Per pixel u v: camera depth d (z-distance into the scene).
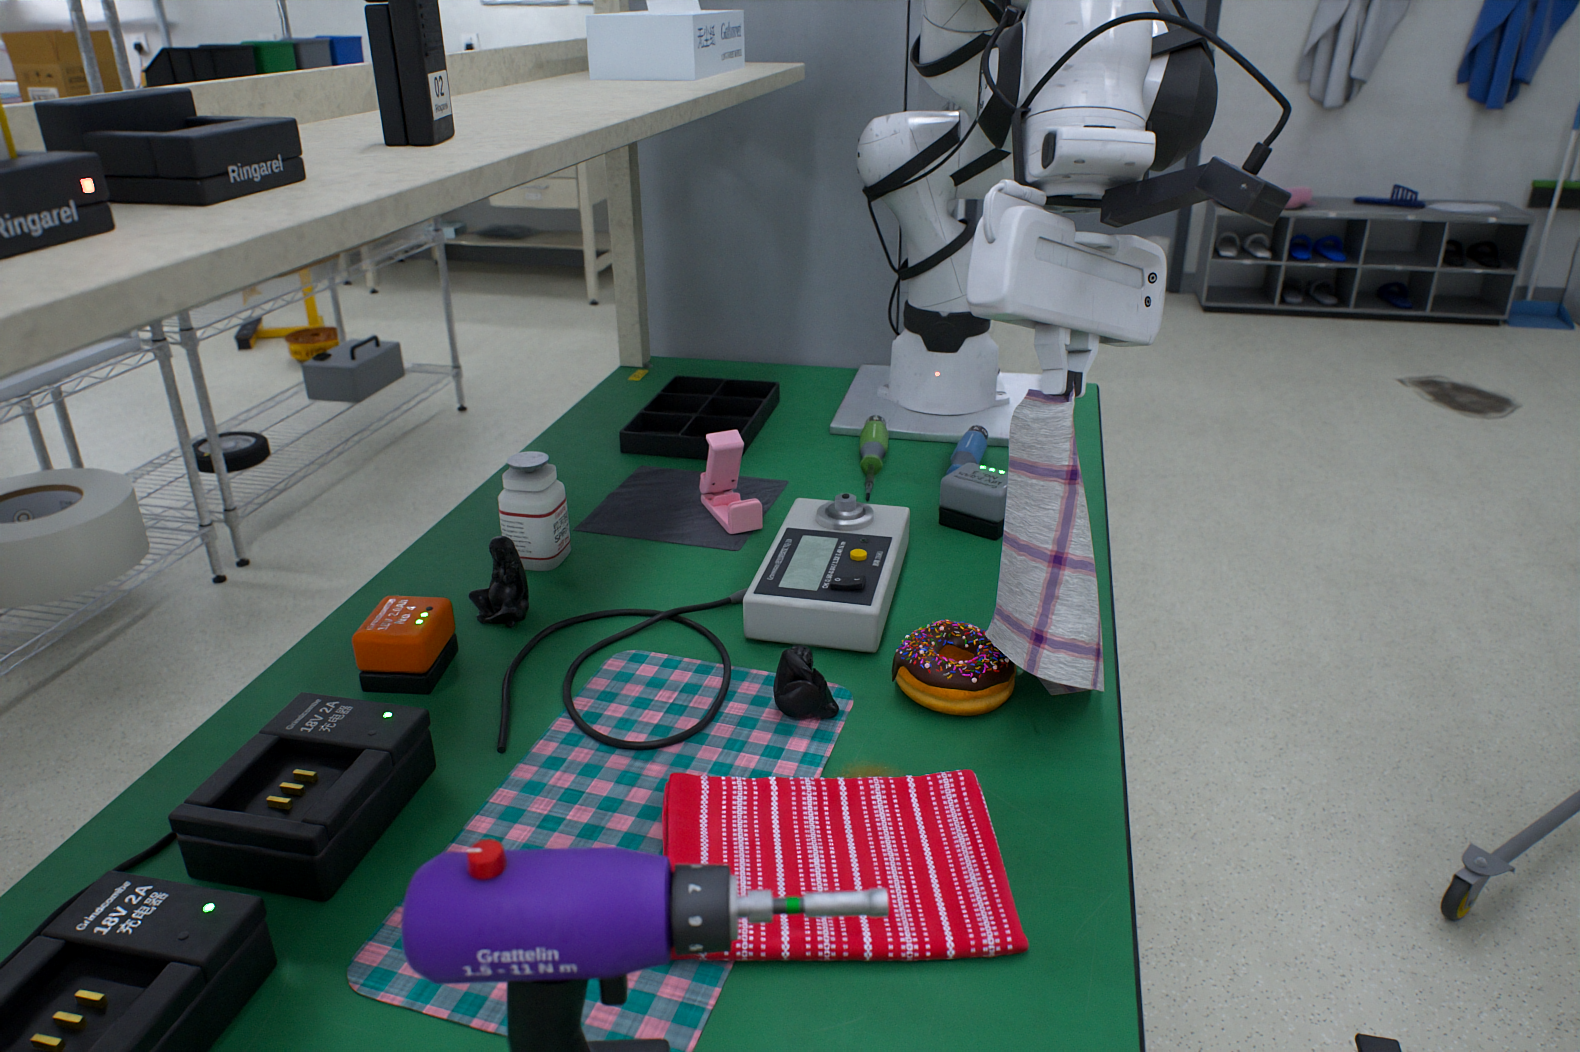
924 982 0.693
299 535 2.982
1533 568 2.760
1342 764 2.079
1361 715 2.216
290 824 0.738
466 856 0.488
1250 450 3.465
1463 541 2.895
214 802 0.763
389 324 4.834
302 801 0.782
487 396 3.977
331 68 0.967
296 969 0.706
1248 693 2.287
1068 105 0.777
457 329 4.756
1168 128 0.870
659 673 1.002
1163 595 2.654
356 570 2.800
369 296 5.274
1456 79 4.615
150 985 0.620
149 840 0.814
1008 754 0.896
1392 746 2.126
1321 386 4.002
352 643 1.055
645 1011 0.672
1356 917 1.740
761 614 1.028
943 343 1.527
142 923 0.661
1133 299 0.848
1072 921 0.736
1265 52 4.726
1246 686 2.310
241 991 0.668
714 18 1.362
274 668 1.018
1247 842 1.893
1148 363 4.258
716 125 1.755
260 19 5.633
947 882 0.754
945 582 1.153
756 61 1.702
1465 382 4.029
